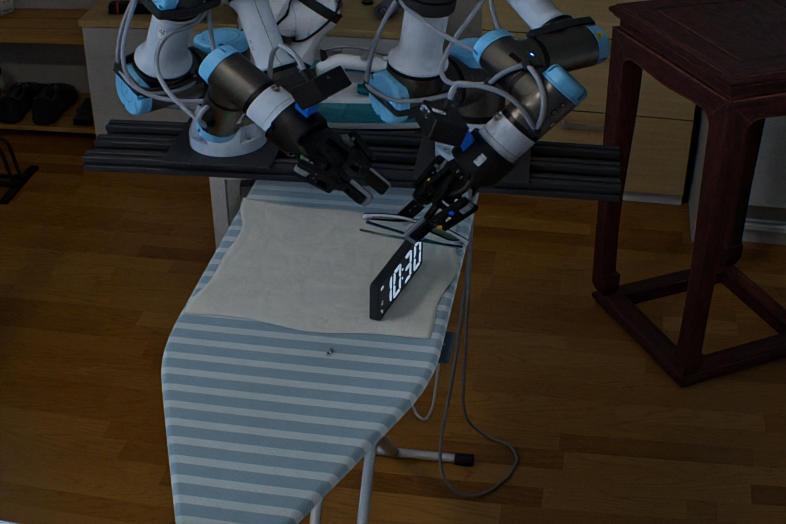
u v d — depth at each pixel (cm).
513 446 273.7
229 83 164.1
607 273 315.3
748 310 319.4
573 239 350.8
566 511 255.2
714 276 270.7
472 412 284.3
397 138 206.9
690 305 276.2
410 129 219.0
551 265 338.9
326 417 148.6
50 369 297.6
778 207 342.2
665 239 350.9
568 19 164.5
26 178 381.5
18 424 279.0
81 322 315.3
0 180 383.4
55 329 312.5
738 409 283.7
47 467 266.2
